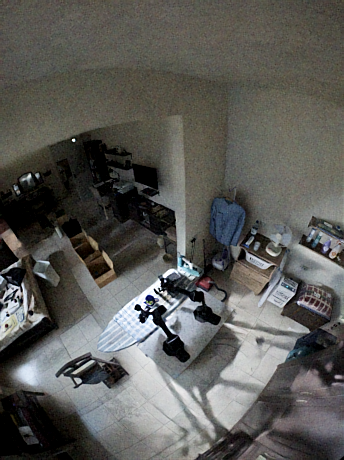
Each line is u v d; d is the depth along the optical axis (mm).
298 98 955
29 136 551
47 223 4380
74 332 2009
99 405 1135
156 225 3421
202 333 1386
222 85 1343
